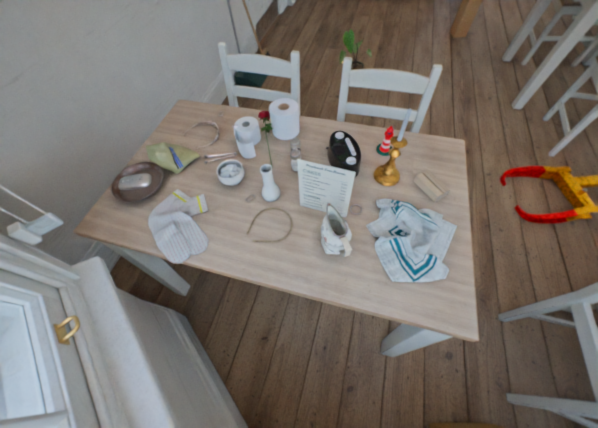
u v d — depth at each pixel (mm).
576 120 2083
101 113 1367
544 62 1918
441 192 846
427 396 1203
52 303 627
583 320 967
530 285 1440
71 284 707
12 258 578
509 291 1427
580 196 1634
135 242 839
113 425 531
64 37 1154
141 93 1577
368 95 2378
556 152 1875
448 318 678
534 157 1910
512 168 1866
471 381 1226
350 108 1222
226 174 903
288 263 779
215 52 2200
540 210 1679
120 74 1425
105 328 668
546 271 1476
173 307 1466
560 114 1931
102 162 1426
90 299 709
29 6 1036
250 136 1005
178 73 1838
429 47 2756
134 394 591
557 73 2406
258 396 1232
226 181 896
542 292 1418
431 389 1215
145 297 1503
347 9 3314
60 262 724
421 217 803
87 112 1299
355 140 949
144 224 873
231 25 2346
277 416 1189
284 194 911
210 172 980
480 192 1772
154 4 1545
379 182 913
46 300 616
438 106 2255
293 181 939
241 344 1353
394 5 3307
